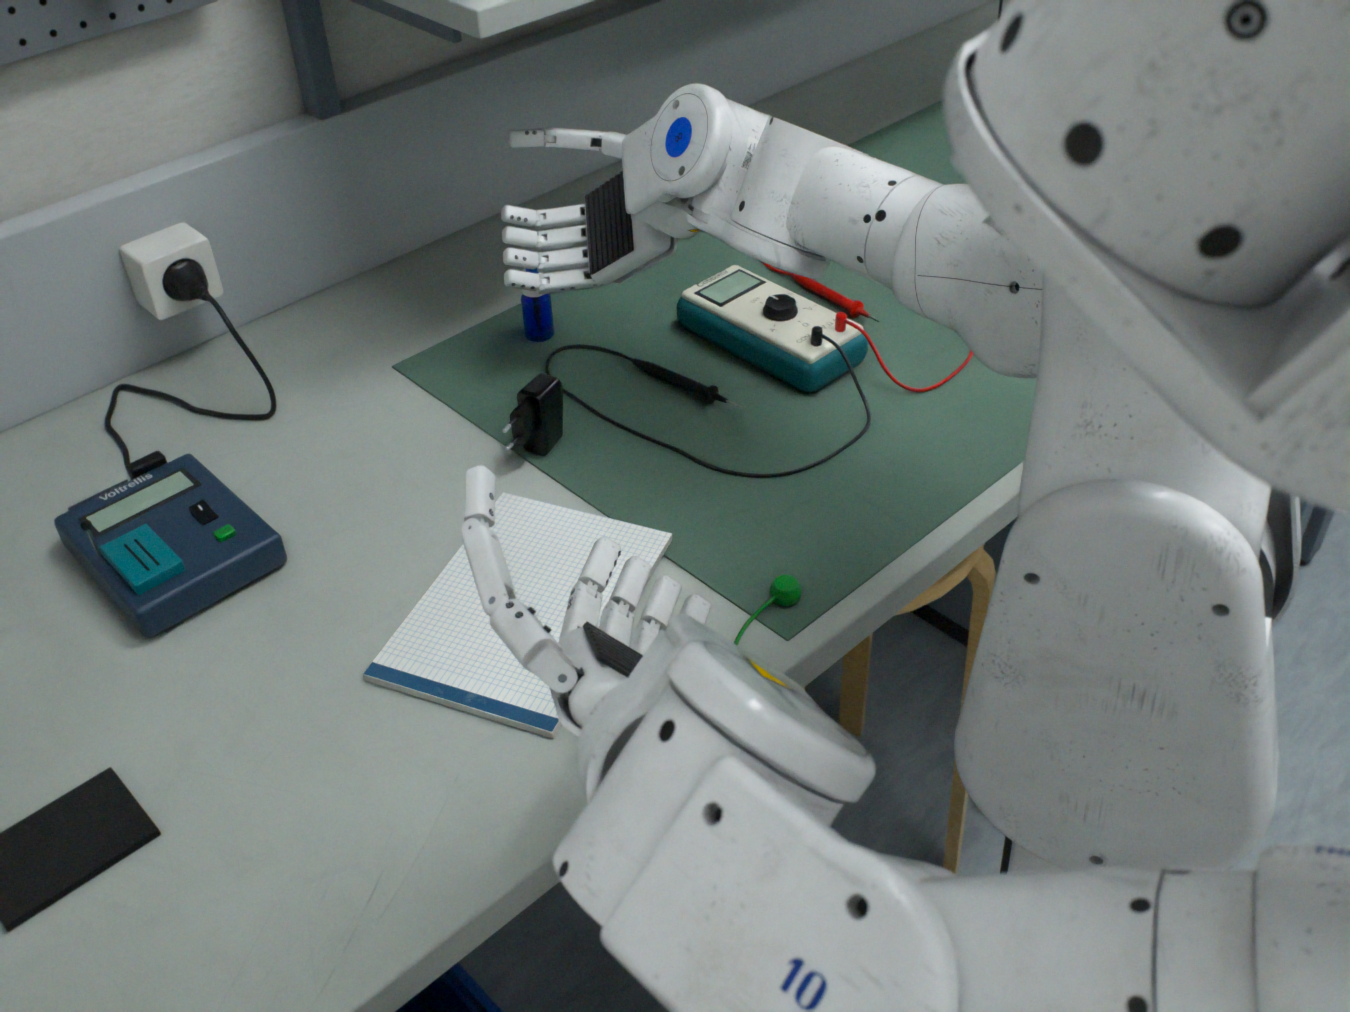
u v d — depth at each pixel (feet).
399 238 4.404
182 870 2.554
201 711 2.875
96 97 3.578
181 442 3.655
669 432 3.611
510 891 2.508
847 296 4.142
